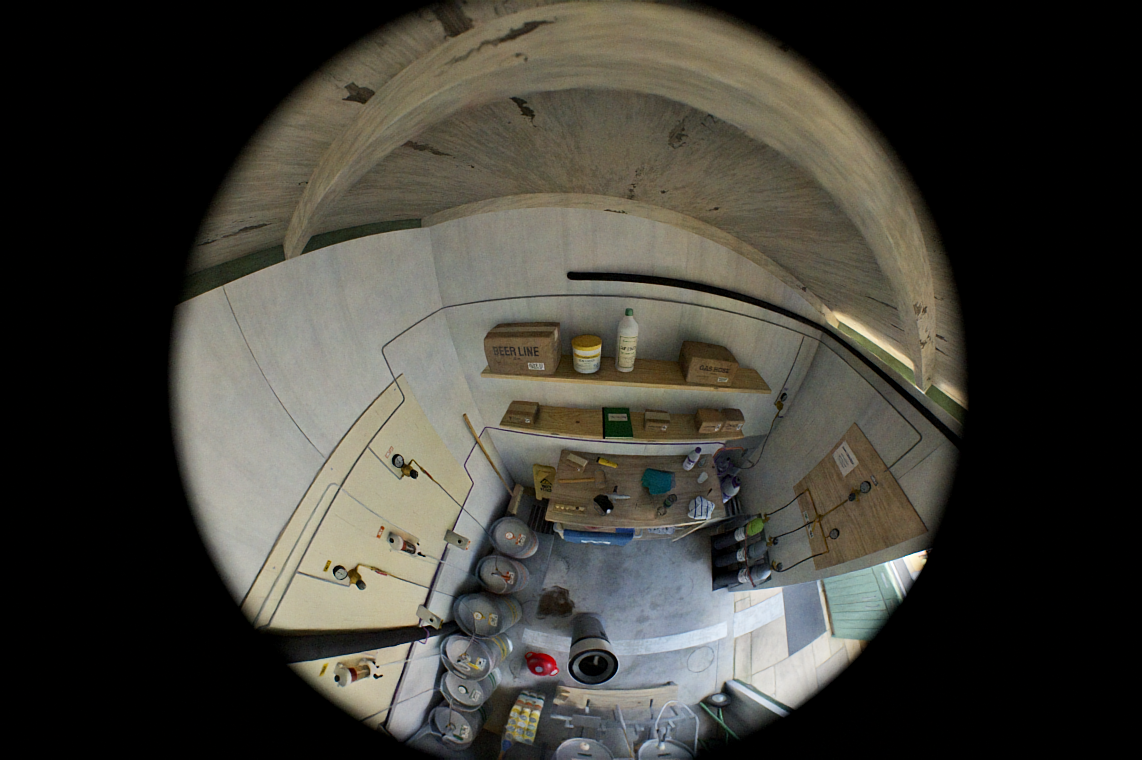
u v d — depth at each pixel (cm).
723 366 65.5
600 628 56.6
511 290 84.1
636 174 30.3
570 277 73.3
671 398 103.2
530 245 71.0
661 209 53.6
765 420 98.5
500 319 93.6
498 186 44.9
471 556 105.4
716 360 65.3
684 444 121.5
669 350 87.7
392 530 48.0
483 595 74.4
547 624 76.8
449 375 106.3
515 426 106.0
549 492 181.0
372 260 42.4
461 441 117.8
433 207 52.0
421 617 30.2
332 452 31.2
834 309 34.1
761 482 100.6
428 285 79.3
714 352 69.8
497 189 48.2
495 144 17.7
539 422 107.9
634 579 111.1
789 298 52.3
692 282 63.7
